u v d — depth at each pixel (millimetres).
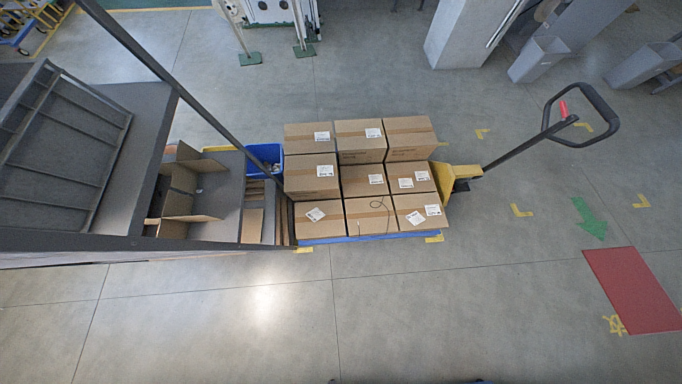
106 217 426
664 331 1498
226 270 1664
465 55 2473
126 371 1402
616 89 2504
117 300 1575
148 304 1565
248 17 2870
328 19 3102
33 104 361
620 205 1902
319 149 1398
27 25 2749
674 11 3218
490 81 2566
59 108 395
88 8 392
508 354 1446
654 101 2436
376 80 2567
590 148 2160
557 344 1470
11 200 324
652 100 2442
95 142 447
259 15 2857
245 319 1527
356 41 2886
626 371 1409
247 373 1399
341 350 1452
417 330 1502
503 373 1403
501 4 1962
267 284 1623
